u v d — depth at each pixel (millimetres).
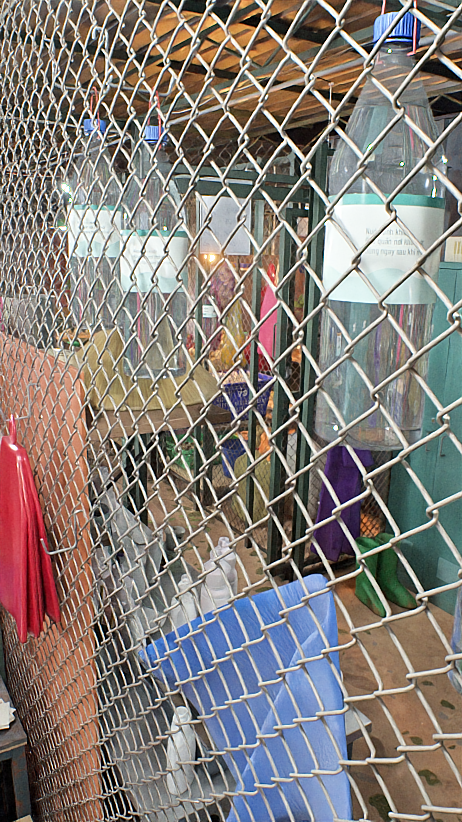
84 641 1202
